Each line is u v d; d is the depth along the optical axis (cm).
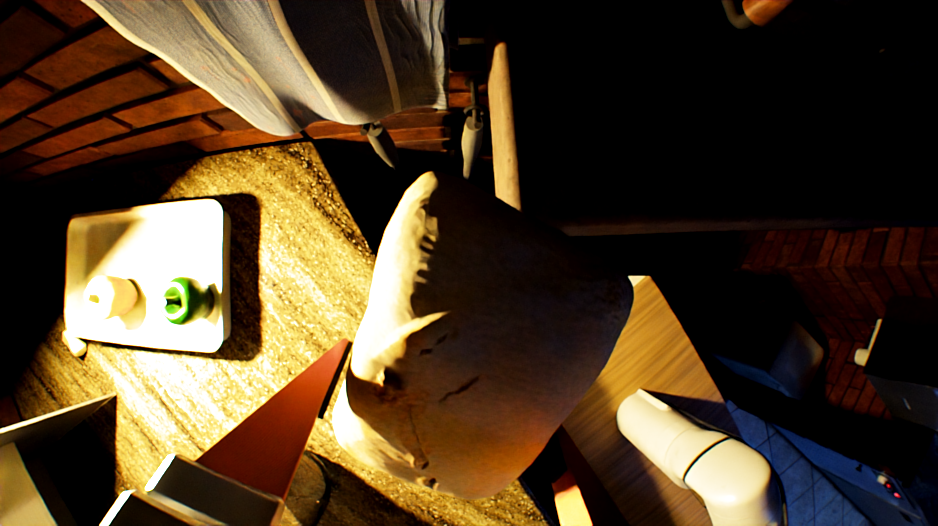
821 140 20.8
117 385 43.7
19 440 27.5
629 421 54.4
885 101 21.4
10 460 24.2
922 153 21.3
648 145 20.4
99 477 42.5
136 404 43.7
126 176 45.4
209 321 44.5
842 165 20.8
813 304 96.8
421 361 9.3
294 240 45.5
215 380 44.3
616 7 20.8
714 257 137.8
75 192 45.0
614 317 9.7
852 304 78.7
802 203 20.5
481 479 11.4
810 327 108.4
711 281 137.2
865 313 75.9
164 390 44.0
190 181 45.6
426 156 59.6
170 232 45.0
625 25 20.8
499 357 9.2
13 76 16.8
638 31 20.8
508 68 20.4
